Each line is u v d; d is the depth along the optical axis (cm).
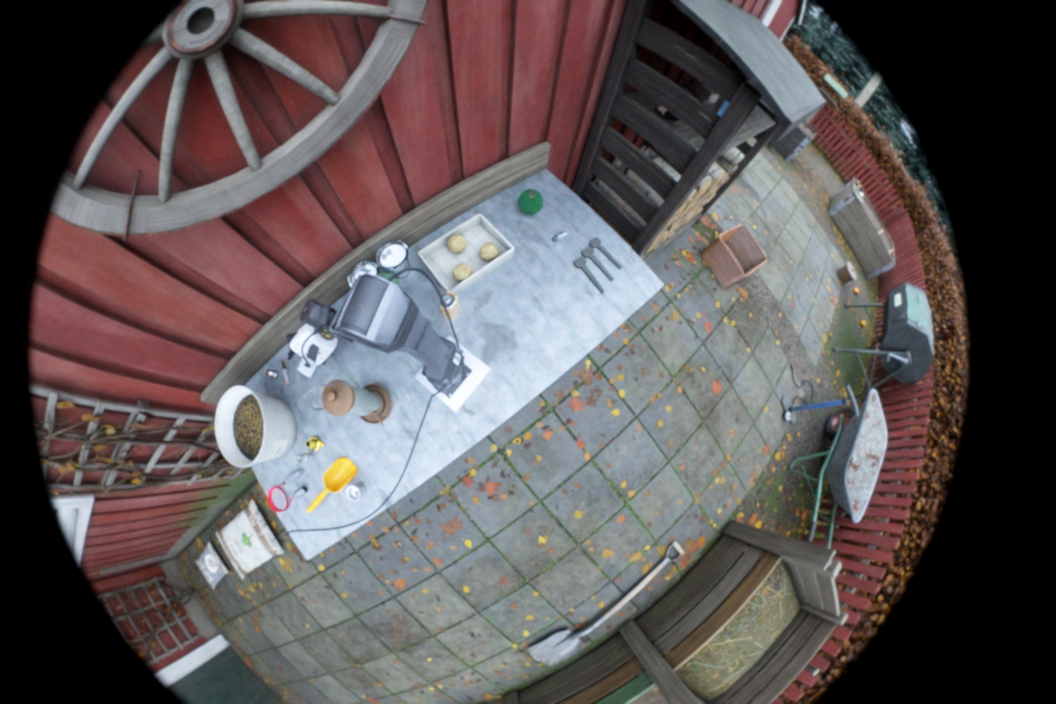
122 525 47.9
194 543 125.5
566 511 146.3
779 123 84.0
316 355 64.1
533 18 38.5
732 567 110.9
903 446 74.7
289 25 18.1
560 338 80.4
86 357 21.8
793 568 82.3
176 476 66.7
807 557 68.8
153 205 20.6
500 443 154.4
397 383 77.0
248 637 108.9
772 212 203.2
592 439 155.3
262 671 99.2
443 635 125.9
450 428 74.7
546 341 80.2
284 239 53.8
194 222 28.9
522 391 77.1
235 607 115.8
